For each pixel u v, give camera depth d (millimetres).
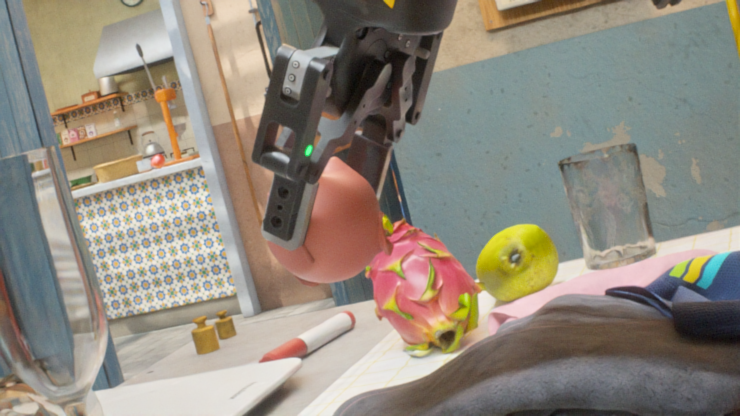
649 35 2979
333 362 972
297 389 909
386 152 655
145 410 880
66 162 11577
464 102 3154
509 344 655
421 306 895
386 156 656
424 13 562
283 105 551
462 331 867
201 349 1154
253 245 6821
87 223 7180
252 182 6758
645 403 584
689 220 3025
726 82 2939
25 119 3664
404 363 898
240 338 1191
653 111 3008
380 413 663
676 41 2961
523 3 2989
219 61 6641
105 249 7171
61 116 11506
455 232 3221
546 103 3089
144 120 11239
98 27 11238
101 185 7072
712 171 2987
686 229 3031
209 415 815
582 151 3081
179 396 901
